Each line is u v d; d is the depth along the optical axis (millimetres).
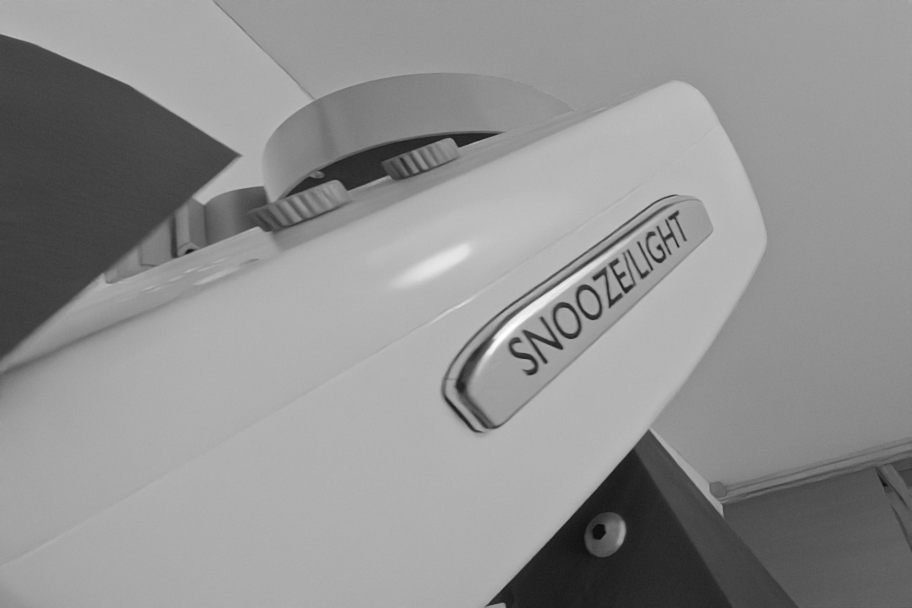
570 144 66
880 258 528
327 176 238
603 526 66
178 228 273
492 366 50
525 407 56
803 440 693
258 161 377
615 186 68
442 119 234
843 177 480
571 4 409
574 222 62
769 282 551
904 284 545
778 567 1245
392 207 51
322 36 430
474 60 436
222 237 277
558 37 423
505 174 58
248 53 422
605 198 66
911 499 1718
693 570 58
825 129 456
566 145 65
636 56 429
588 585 63
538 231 58
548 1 408
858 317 572
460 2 412
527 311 54
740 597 58
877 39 414
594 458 63
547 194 60
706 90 442
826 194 491
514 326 52
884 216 501
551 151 64
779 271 542
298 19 424
